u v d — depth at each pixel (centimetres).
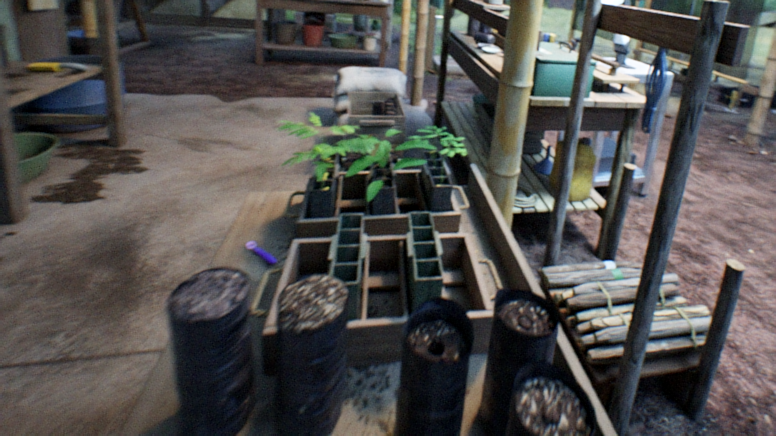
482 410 53.8
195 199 196.0
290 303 47.8
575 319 125.4
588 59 135.2
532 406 41.7
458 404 46.6
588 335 116.0
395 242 78.2
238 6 681.4
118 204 186.8
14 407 103.5
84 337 123.3
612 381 111.7
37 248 156.2
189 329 45.0
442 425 45.6
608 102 156.2
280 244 84.0
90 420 102.3
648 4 474.9
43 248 156.5
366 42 473.9
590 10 131.8
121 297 138.2
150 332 126.9
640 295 100.9
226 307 47.1
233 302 48.0
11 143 163.8
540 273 147.0
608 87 177.4
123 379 112.6
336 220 82.0
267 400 54.4
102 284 142.7
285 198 100.1
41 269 146.6
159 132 262.0
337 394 50.2
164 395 53.8
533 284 70.4
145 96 320.8
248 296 50.1
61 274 145.2
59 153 225.3
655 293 99.1
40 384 109.3
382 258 78.5
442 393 44.6
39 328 124.7
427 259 65.0
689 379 117.7
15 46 254.3
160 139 252.7
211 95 338.3
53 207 180.4
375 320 59.7
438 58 509.1
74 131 250.3
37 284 140.2
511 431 40.7
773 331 150.2
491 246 89.8
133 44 478.9
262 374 57.7
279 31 460.0
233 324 47.4
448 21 290.7
